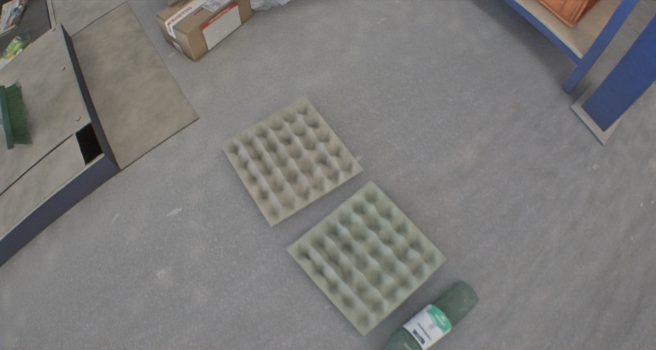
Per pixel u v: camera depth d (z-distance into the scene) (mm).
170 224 1051
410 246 1004
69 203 1046
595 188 1082
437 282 980
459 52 1305
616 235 1011
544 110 1206
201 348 911
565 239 1015
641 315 889
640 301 910
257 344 920
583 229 1025
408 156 1132
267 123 1145
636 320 885
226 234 1040
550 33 1150
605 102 1084
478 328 923
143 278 985
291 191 1053
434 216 1056
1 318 901
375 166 1119
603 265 973
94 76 1281
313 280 963
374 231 1000
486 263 997
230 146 1129
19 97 1029
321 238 1024
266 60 1285
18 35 1414
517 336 906
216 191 1091
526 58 1306
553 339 893
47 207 980
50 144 1031
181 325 935
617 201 1060
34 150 1024
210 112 1201
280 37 1330
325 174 1079
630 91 954
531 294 953
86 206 1072
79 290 962
